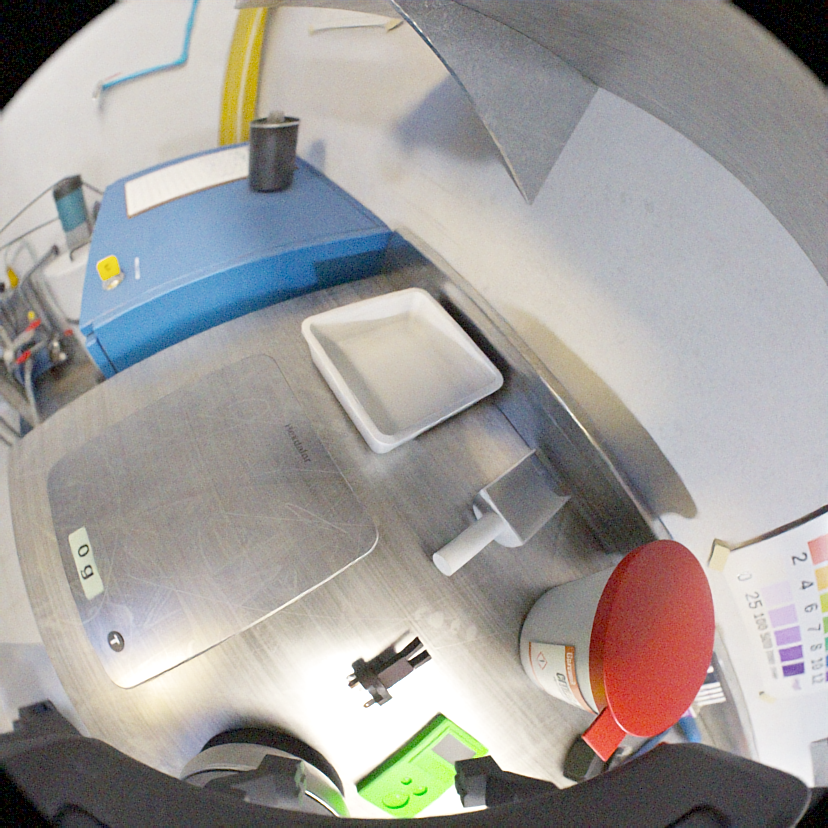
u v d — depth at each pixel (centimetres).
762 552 18.7
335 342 34.9
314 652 22.4
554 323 30.1
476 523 27.9
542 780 6.5
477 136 24.1
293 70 34.5
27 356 48.1
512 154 17.8
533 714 23.9
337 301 39.4
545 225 25.2
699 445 22.7
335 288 40.4
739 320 15.8
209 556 21.1
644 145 14.2
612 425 29.8
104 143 40.1
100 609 15.5
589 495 32.9
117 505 19.7
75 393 80.1
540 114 14.7
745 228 12.0
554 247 25.8
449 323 35.8
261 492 24.6
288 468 26.1
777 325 13.2
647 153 14.5
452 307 36.8
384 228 40.1
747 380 17.1
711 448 21.8
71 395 79.0
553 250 26.1
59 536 16.1
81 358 85.8
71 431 22.0
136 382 27.0
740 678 21.9
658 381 24.0
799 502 15.0
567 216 23.1
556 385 31.8
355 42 23.0
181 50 27.8
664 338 21.9
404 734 20.8
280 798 6.1
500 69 10.4
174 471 22.8
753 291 13.9
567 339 29.8
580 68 10.3
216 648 19.9
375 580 26.6
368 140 34.5
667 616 17.6
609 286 23.7
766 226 10.5
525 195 23.1
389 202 38.7
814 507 13.6
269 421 27.4
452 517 31.1
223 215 33.8
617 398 28.1
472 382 36.8
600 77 10.0
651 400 25.3
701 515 24.5
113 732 11.5
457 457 34.2
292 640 22.3
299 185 41.6
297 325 36.0
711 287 16.6
